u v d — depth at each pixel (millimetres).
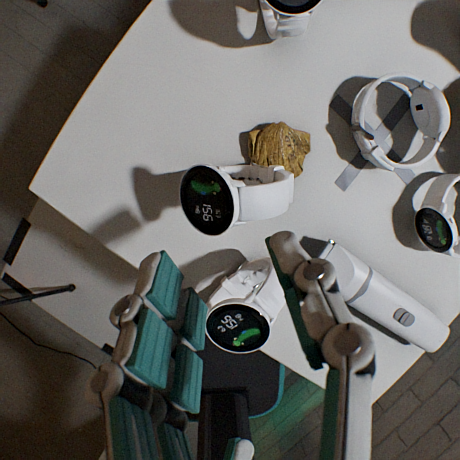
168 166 225
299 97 216
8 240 1041
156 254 125
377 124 224
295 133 212
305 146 217
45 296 1110
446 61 211
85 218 231
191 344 131
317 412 985
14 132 938
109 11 855
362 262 232
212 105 214
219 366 930
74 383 1231
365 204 241
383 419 754
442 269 263
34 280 1089
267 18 194
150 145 220
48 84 905
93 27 866
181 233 239
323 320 88
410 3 198
